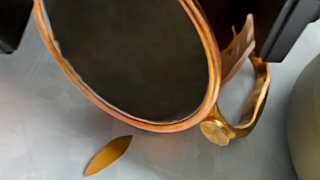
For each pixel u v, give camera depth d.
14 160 0.131
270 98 0.157
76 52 0.130
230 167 0.136
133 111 0.127
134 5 0.166
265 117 0.151
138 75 0.149
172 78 0.150
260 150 0.141
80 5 0.131
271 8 0.070
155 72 0.154
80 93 0.151
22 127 0.139
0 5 0.085
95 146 0.137
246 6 0.089
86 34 0.137
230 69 0.092
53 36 0.117
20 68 0.157
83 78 0.129
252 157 0.139
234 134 0.119
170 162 0.135
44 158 0.132
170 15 0.178
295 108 0.134
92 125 0.142
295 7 0.059
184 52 0.167
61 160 0.132
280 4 0.063
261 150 0.141
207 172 0.134
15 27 0.092
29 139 0.137
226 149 0.140
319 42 0.181
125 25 0.160
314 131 0.115
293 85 0.163
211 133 0.119
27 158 0.132
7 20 0.088
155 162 0.134
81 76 0.128
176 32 0.176
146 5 0.171
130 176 0.130
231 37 0.084
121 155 0.134
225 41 0.082
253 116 0.134
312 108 0.119
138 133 0.141
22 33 0.096
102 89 0.132
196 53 0.164
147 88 0.143
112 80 0.139
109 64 0.144
